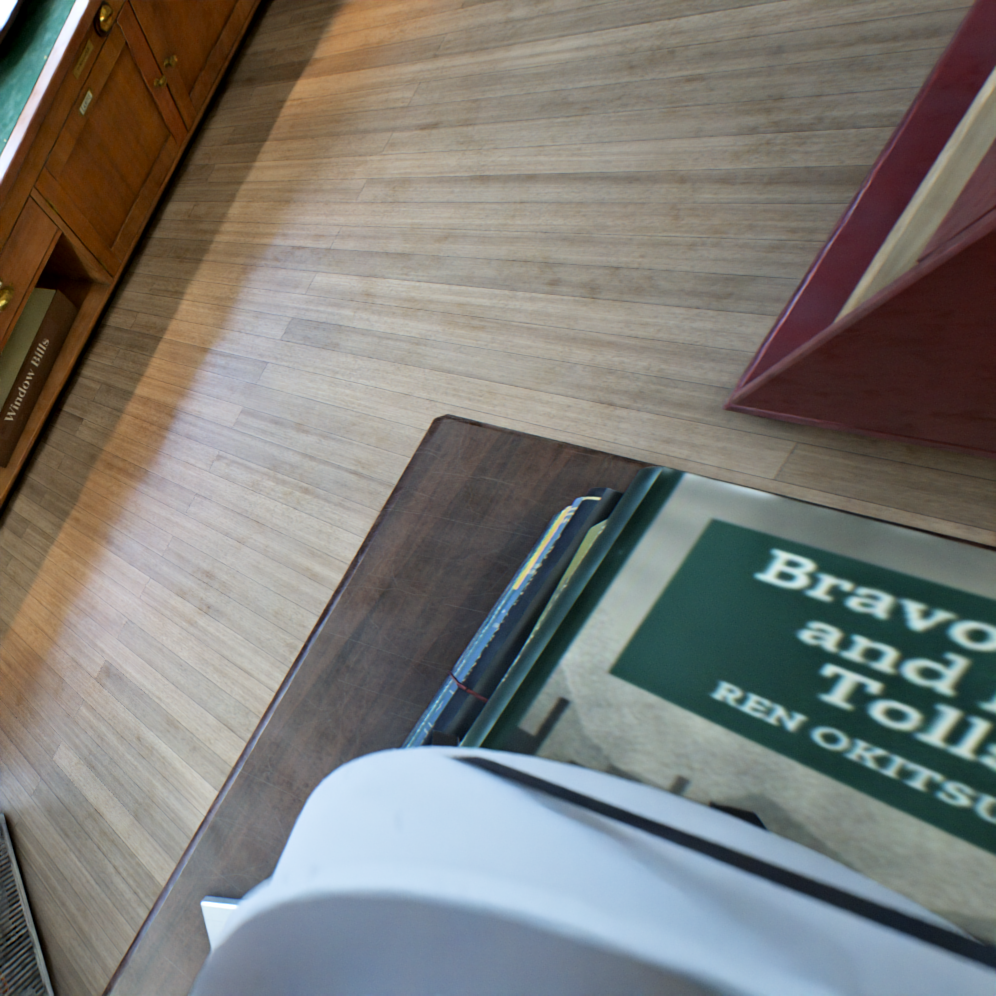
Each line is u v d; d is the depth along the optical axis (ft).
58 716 4.289
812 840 0.509
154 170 4.639
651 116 2.892
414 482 1.192
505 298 3.098
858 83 2.442
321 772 1.157
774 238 2.480
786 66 2.608
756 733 0.545
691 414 2.499
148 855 3.545
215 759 3.437
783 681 0.543
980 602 0.487
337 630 1.210
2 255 3.885
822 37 2.556
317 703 1.197
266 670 3.385
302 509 3.509
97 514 4.587
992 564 0.488
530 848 0.182
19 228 3.891
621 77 3.026
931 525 2.021
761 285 2.466
